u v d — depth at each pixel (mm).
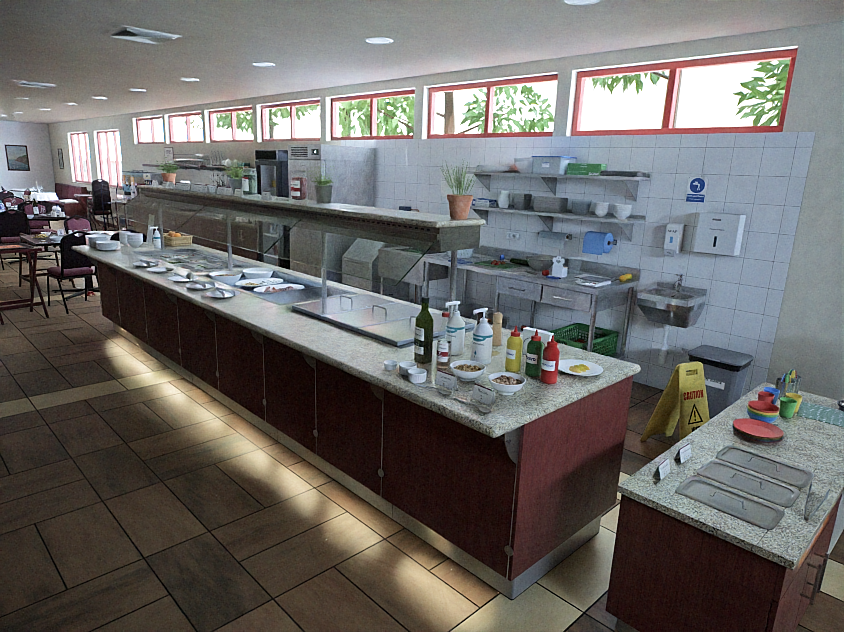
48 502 2993
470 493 2390
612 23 3958
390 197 7076
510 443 2116
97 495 3071
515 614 2350
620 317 5107
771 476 2234
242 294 3848
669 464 2305
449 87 6243
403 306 3570
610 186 4993
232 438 3765
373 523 2918
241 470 3376
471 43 4732
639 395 4776
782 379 3042
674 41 4405
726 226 4250
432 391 2277
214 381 4136
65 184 17490
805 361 4131
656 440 3964
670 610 2074
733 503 2045
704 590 1971
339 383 2974
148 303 4905
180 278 4264
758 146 4137
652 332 4915
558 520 2478
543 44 4671
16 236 9087
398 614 2327
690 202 4527
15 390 4405
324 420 3133
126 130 13369
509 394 2269
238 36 4794
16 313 6555
